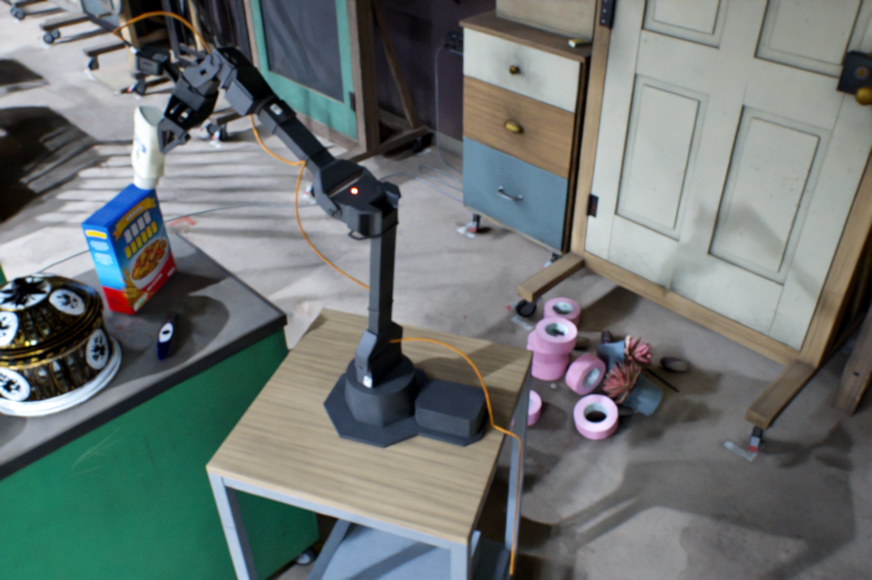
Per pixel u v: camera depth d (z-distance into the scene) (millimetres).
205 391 1491
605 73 2510
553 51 2603
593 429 2353
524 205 3037
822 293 2287
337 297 3003
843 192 2113
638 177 2597
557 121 2728
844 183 2100
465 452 1324
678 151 2441
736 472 2272
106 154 4062
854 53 1921
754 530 2109
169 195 3689
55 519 1367
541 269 3135
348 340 1572
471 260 3196
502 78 2834
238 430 1374
